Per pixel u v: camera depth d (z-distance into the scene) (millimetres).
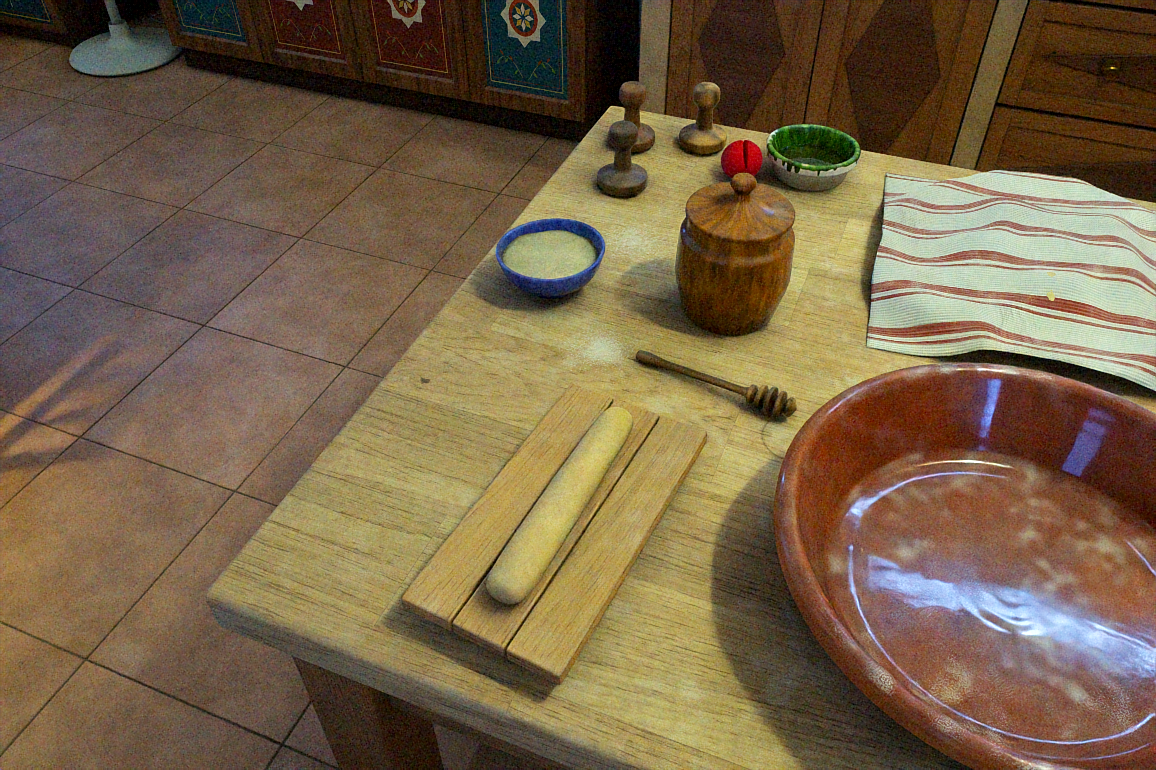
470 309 925
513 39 2714
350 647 647
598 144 1170
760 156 1078
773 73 2327
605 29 2740
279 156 2838
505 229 2534
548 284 888
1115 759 568
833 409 702
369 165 2796
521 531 651
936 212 1008
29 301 2313
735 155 1070
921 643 631
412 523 727
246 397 2051
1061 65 2066
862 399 716
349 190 2689
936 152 2293
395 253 2454
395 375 854
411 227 2544
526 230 958
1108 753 573
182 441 1954
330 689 768
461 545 674
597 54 2731
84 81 3236
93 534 1775
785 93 2353
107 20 3529
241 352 2164
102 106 3093
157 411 2021
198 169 2784
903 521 708
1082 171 2190
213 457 1920
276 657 1578
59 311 2283
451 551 670
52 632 1617
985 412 742
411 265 2417
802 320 908
